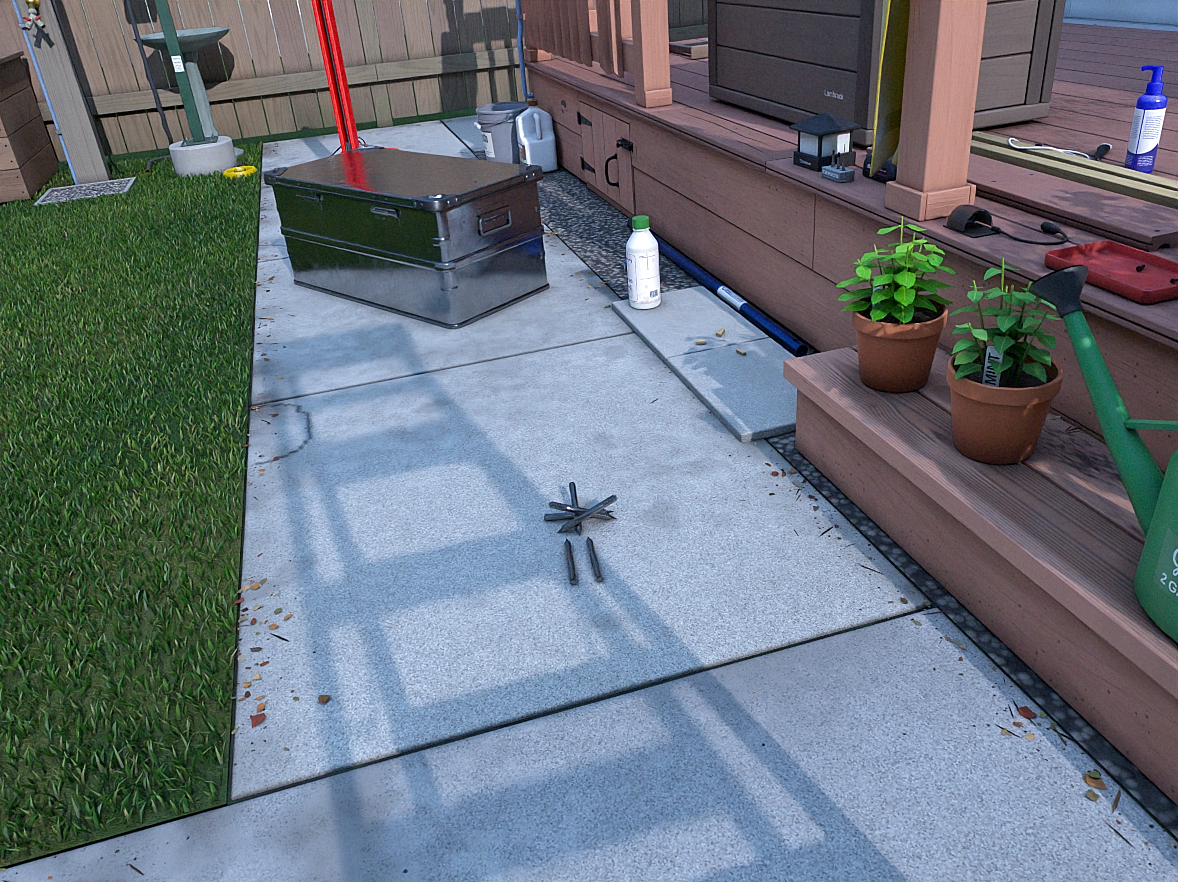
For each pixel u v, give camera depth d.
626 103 3.055
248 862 1.093
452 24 5.314
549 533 1.637
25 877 1.101
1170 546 0.990
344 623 1.464
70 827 1.161
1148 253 1.387
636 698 1.271
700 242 2.749
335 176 2.720
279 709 1.309
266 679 1.366
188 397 2.281
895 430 1.460
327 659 1.393
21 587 1.627
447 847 1.088
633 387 2.126
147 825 1.154
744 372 2.100
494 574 1.545
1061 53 3.203
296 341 2.550
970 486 1.305
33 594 1.595
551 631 1.407
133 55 4.943
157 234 3.694
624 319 2.477
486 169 2.641
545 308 2.618
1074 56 3.126
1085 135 2.150
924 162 1.652
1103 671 1.123
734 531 1.597
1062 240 1.539
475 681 1.326
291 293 2.915
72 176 4.810
